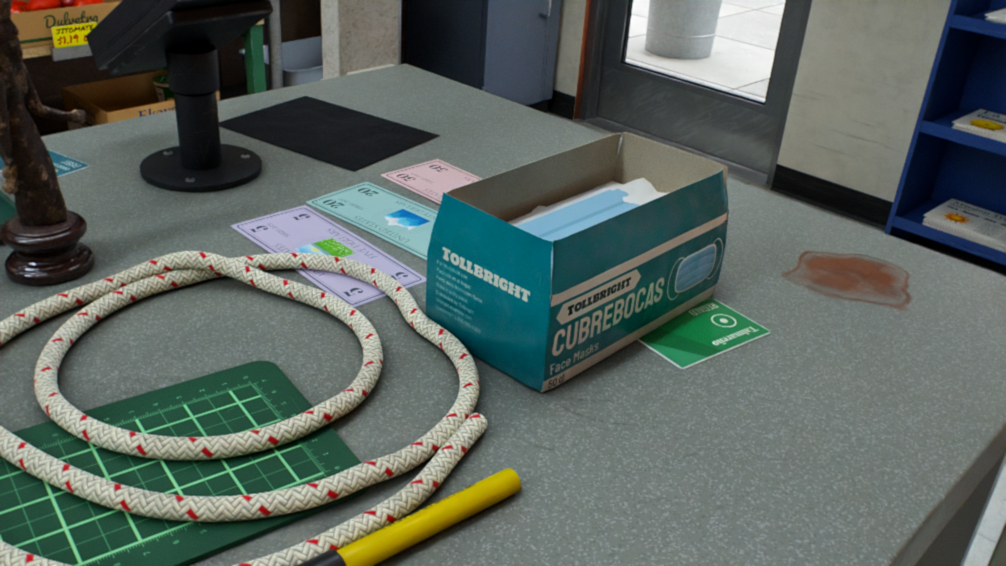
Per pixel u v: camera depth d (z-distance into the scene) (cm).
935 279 70.9
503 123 96.0
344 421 50.9
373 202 76.4
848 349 61.1
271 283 61.7
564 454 49.7
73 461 46.1
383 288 62.8
